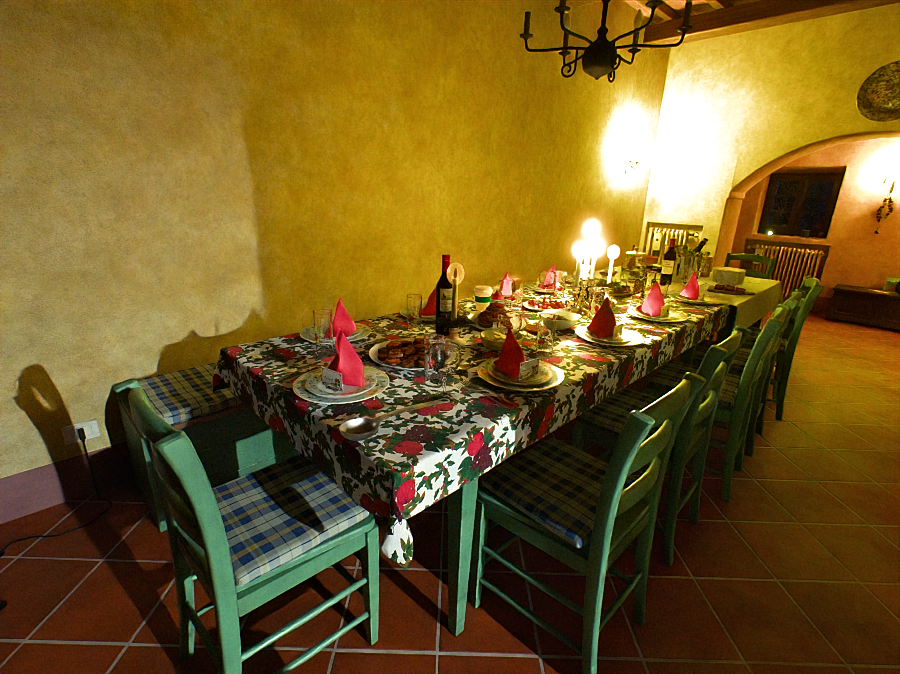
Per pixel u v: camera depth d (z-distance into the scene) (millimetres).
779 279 5935
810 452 2476
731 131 4466
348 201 2504
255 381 1389
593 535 1106
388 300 2872
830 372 3658
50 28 1545
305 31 2130
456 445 1036
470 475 1107
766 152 4300
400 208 2765
